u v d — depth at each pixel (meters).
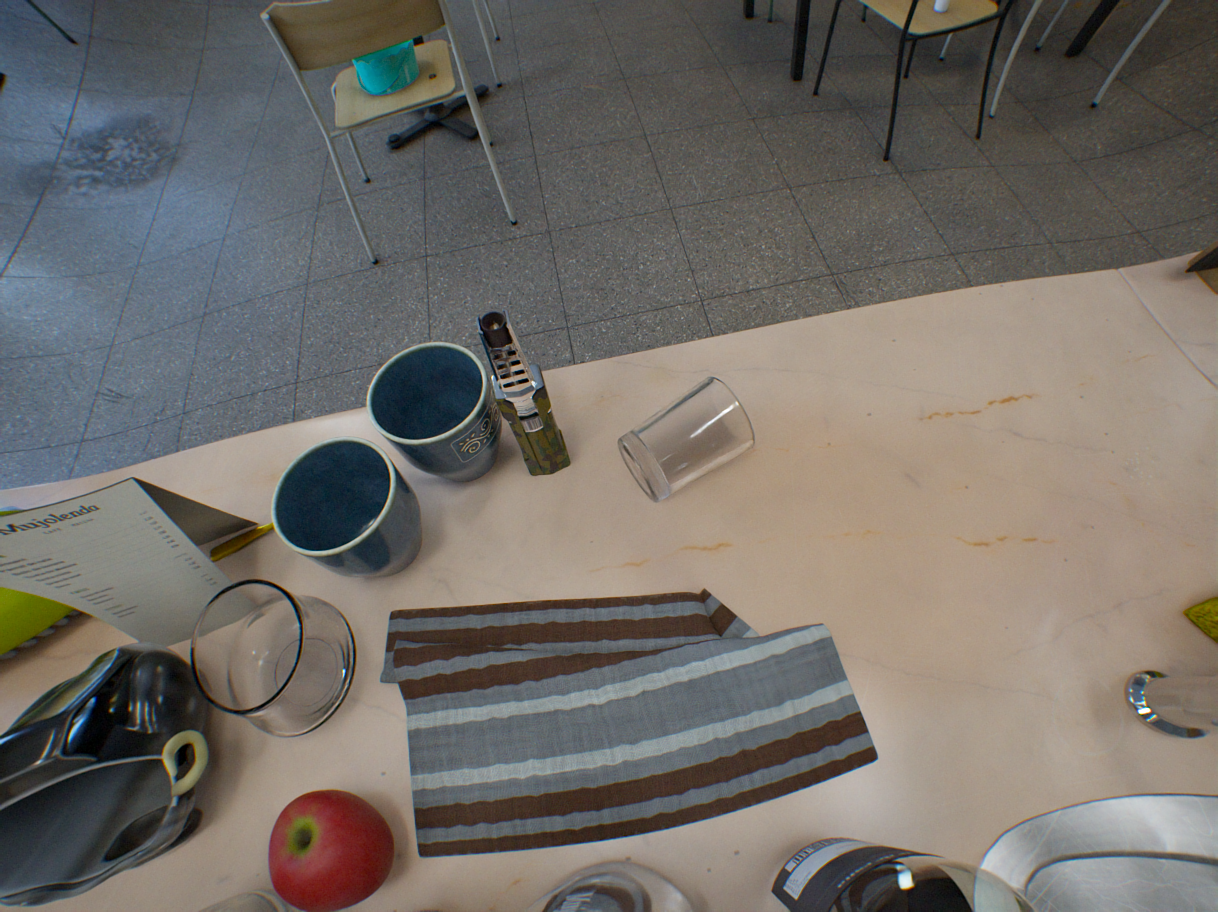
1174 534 0.402
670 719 0.371
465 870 0.339
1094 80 2.281
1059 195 1.973
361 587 0.425
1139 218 1.907
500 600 0.415
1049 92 2.273
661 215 1.984
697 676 0.375
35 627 0.396
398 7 1.329
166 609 0.384
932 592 0.400
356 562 0.365
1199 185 1.951
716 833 0.343
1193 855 0.320
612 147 2.160
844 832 0.338
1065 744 0.346
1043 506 0.421
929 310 0.507
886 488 0.435
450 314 1.842
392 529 0.368
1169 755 0.340
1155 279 0.515
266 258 2.027
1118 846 0.320
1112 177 2.012
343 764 0.370
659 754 0.364
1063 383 0.467
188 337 1.891
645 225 1.967
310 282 1.949
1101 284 0.515
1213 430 0.439
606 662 0.376
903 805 0.342
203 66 2.770
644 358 0.501
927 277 1.804
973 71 2.362
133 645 0.352
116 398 1.800
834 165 2.056
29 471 1.685
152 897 0.340
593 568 0.421
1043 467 0.435
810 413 0.468
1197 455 0.430
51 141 2.460
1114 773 0.336
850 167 2.049
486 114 2.311
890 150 2.088
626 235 1.952
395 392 0.418
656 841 0.343
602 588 0.414
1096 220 1.911
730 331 1.752
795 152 2.097
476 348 1.777
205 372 1.811
